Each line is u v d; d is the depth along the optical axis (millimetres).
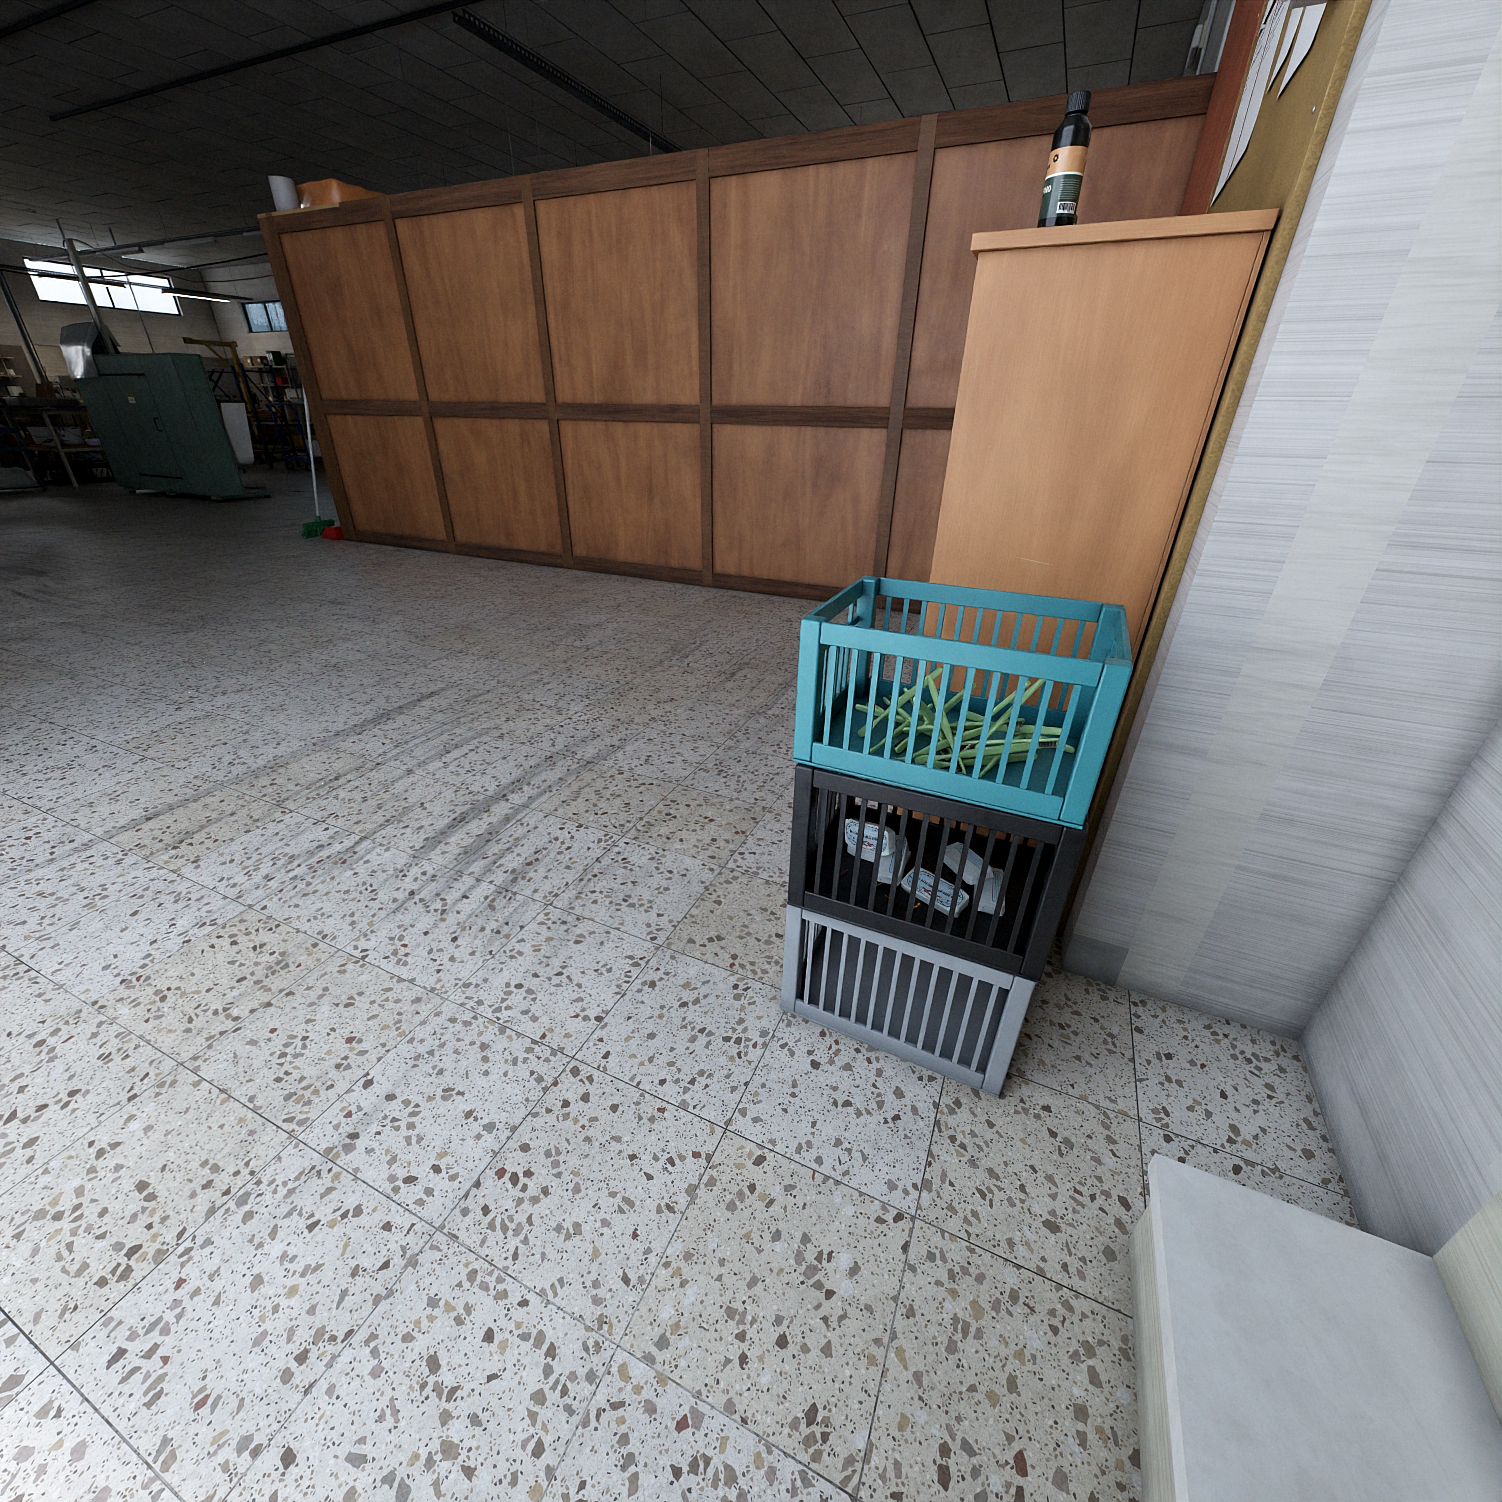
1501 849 827
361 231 4105
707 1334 807
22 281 14788
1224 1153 1012
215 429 6933
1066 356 1022
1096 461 1064
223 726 2287
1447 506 818
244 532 5620
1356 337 789
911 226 2921
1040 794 836
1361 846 1018
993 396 1085
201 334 17931
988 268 1016
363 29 6079
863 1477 700
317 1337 799
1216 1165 995
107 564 4480
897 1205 940
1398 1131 891
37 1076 1101
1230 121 1626
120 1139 1010
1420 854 977
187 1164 978
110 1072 1110
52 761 2052
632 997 1264
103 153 9324
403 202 3886
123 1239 890
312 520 6225
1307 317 799
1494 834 844
